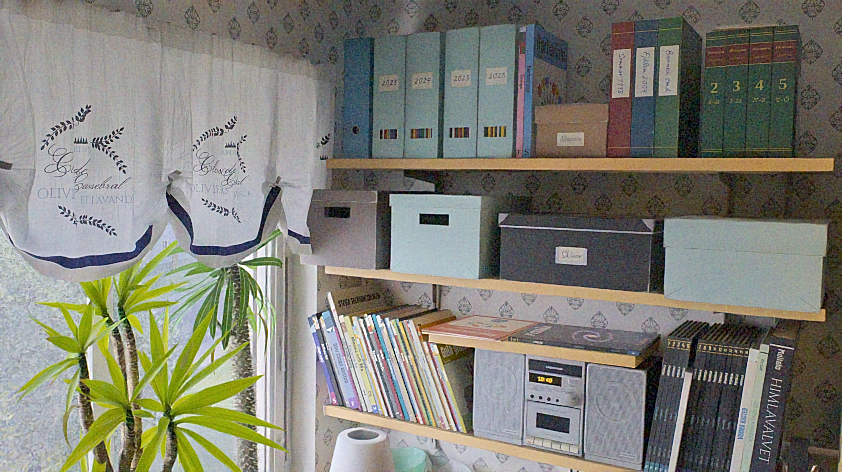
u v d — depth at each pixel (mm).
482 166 1715
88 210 1389
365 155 1894
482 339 1714
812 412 1629
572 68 1879
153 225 1515
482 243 1707
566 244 1618
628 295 1552
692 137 1637
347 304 2026
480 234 1696
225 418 1545
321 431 2106
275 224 1772
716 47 1460
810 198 1613
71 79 1304
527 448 1689
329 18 2044
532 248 1659
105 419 1314
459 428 1792
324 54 2033
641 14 1784
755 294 1364
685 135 1565
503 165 1688
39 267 1305
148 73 1455
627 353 1571
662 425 1532
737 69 1442
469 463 2070
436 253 1754
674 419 1517
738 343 1451
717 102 1464
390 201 1813
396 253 1815
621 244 1556
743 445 1449
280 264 1867
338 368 1981
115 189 1419
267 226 1769
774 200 1651
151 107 1453
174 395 1502
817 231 1302
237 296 1765
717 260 1397
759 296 1360
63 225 1297
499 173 1997
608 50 1830
